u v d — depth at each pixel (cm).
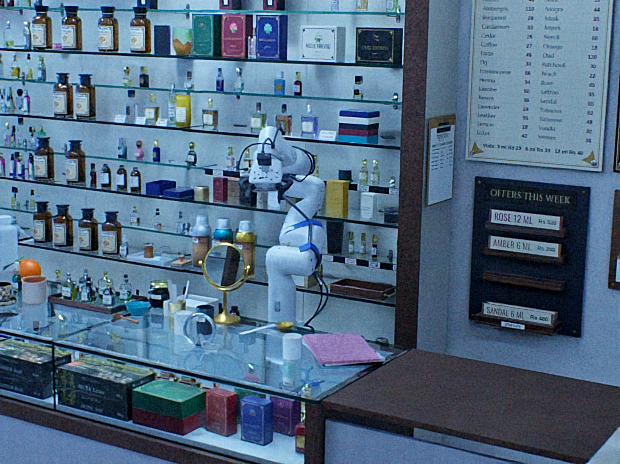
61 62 510.0
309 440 287.6
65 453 336.8
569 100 386.4
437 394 291.1
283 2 436.3
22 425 345.0
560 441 260.0
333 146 440.9
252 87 456.8
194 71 471.1
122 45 489.5
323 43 409.1
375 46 399.4
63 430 335.0
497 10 395.1
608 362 395.6
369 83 428.1
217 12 460.2
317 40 410.3
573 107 386.0
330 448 288.1
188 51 462.1
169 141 484.0
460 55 407.2
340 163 440.4
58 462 339.1
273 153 340.6
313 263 369.7
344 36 410.7
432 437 428.0
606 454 193.5
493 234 409.5
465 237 417.4
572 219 392.8
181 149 481.2
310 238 370.5
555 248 394.3
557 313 398.1
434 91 393.8
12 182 538.7
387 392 292.0
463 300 421.9
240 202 441.5
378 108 427.7
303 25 439.6
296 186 384.2
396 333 408.4
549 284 396.5
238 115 462.7
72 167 487.5
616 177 383.9
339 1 429.5
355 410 280.3
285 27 421.8
